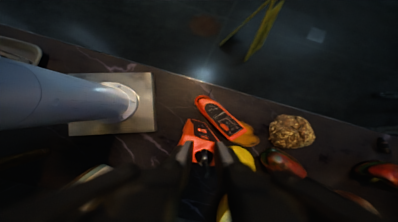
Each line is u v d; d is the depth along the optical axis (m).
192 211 0.274
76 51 0.272
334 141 0.306
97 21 1.154
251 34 1.259
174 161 0.054
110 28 1.160
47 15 1.125
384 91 1.341
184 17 1.216
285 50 1.278
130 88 0.259
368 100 1.322
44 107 0.108
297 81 1.273
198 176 0.278
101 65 0.274
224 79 1.218
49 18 1.125
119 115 0.243
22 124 0.106
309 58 1.294
